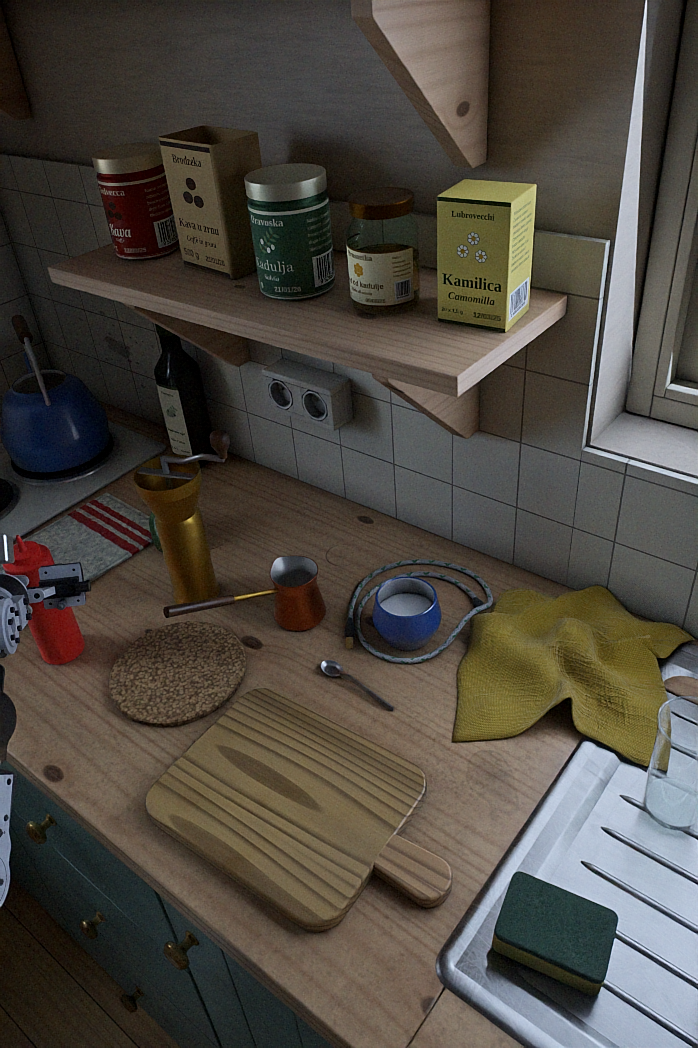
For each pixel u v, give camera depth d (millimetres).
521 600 1049
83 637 1067
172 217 1051
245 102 1009
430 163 890
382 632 984
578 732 886
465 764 863
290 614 1031
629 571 995
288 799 824
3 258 1507
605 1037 649
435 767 863
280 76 956
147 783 874
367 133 921
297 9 896
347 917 740
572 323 870
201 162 900
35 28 1184
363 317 848
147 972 1196
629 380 985
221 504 1293
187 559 1047
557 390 925
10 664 1037
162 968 1098
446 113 762
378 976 697
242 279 968
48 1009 1547
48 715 963
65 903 1368
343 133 942
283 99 970
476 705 916
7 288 1533
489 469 1054
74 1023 1524
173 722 929
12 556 728
